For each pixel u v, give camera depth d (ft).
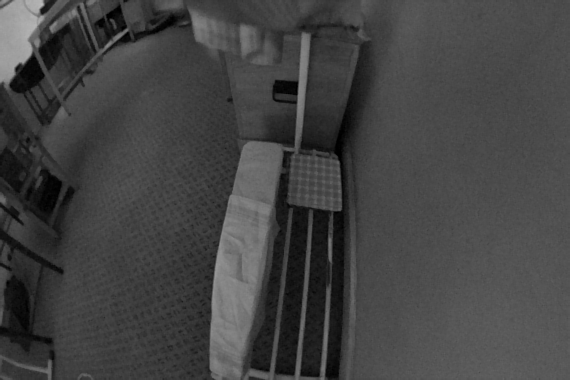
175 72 4.062
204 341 1.608
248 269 1.185
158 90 3.699
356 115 2.316
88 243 1.954
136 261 1.944
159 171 2.610
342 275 1.996
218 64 4.141
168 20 6.032
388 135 1.373
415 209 0.943
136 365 1.338
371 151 1.729
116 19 5.809
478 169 0.514
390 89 1.345
